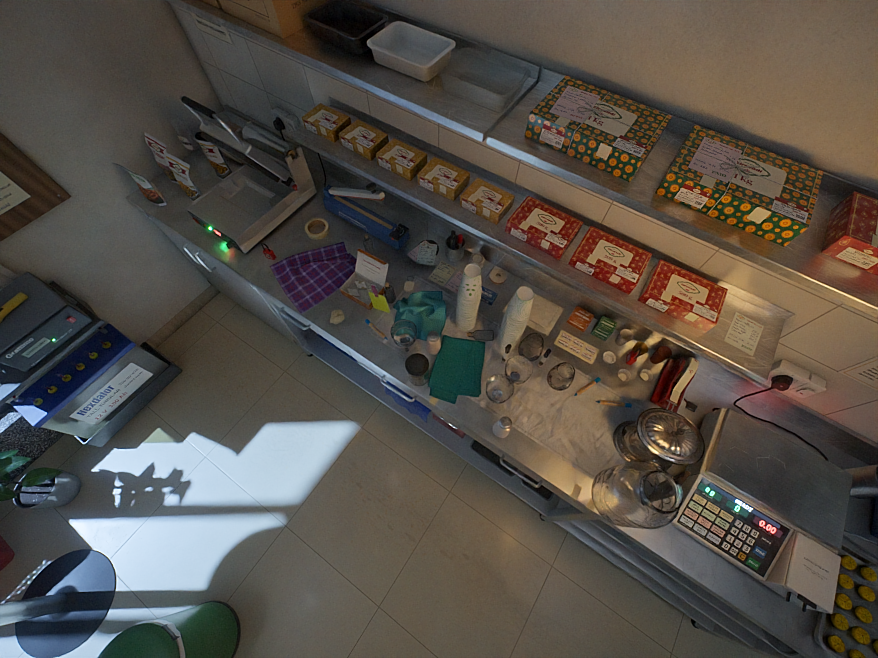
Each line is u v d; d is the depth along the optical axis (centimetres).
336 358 217.2
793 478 110.9
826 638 103.5
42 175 149.4
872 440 118.4
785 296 99.9
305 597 178.7
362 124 133.3
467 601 178.9
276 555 186.2
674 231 104.1
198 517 193.3
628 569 172.1
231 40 150.4
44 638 169.2
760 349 100.3
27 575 181.0
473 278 116.3
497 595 180.2
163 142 180.8
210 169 183.5
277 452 208.4
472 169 128.7
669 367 137.2
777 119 74.7
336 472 204.2
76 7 135.7
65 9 133.7
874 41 60.9
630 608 178.6
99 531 189.8
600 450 125.7
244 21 105.2
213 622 158.1
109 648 131.4
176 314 235.4
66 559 183.4
